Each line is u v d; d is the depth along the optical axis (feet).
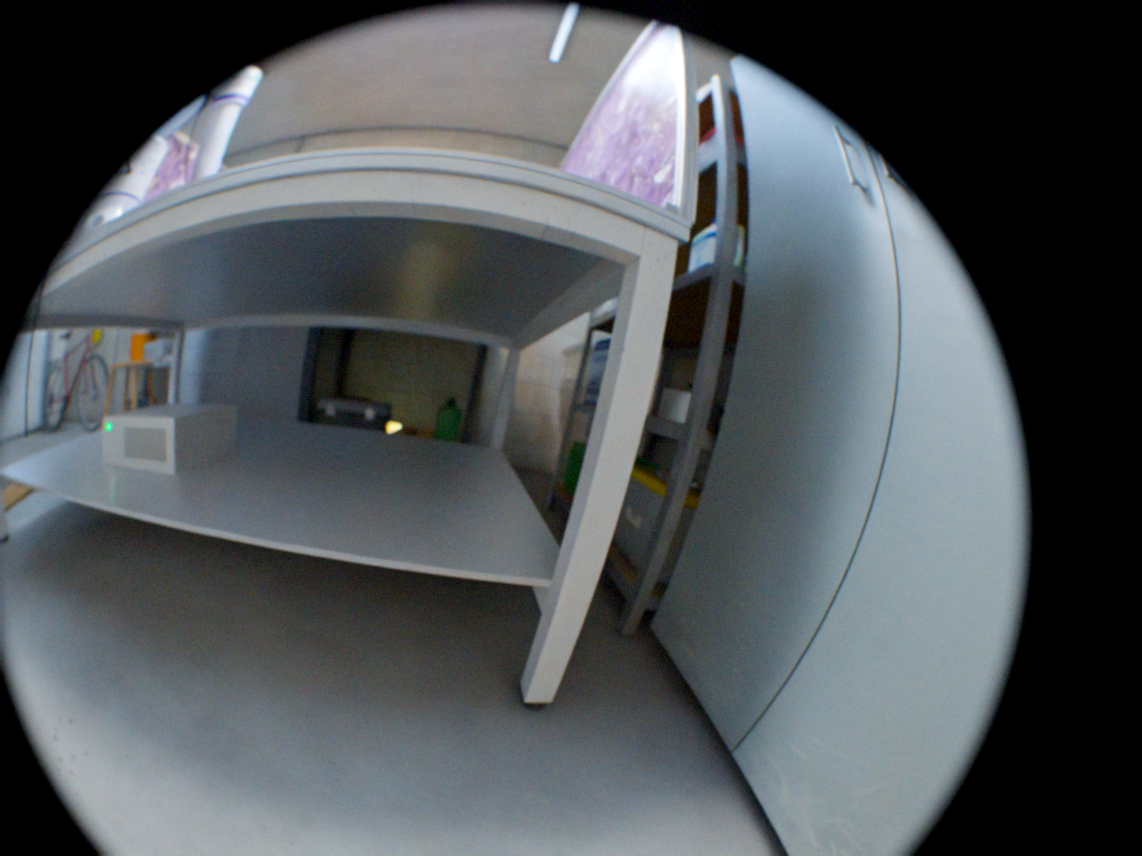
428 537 1.940
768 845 0.942
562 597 1.604
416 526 2.047
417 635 2.302
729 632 1.720
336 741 1.381
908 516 0.739
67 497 1.141
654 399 3.175
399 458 3.592
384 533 1.869
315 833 0.907
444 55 2.165
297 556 2.835
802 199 0.949
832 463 1.160
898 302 0.623
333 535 1.714
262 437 3.504
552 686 1.817
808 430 1.310
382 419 5.882
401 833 1.036
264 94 1.975
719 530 1.971
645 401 1.320
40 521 1.527
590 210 1.007
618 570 3.022
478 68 2.626
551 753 1.596
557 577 1.670
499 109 4.048
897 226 0.418
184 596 1.873
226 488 1.947
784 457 1.479
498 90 3.355
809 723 1.011
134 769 0.680
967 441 0.429
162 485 1.726
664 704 2.032
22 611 0.706
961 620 0.422
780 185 1.067
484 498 2.829
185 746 0.969
